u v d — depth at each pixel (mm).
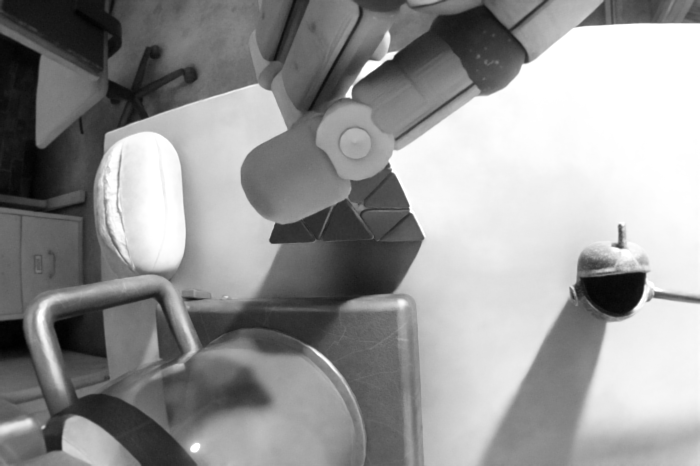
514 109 227
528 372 211
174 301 204
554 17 64
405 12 1210
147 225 249
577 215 211
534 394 208
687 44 191
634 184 201
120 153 262
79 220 1596
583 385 200
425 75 73
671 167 193
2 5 599
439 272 233
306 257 260
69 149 1711
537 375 209
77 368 1282
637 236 198
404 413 197
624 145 204
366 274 247
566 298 209
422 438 213
